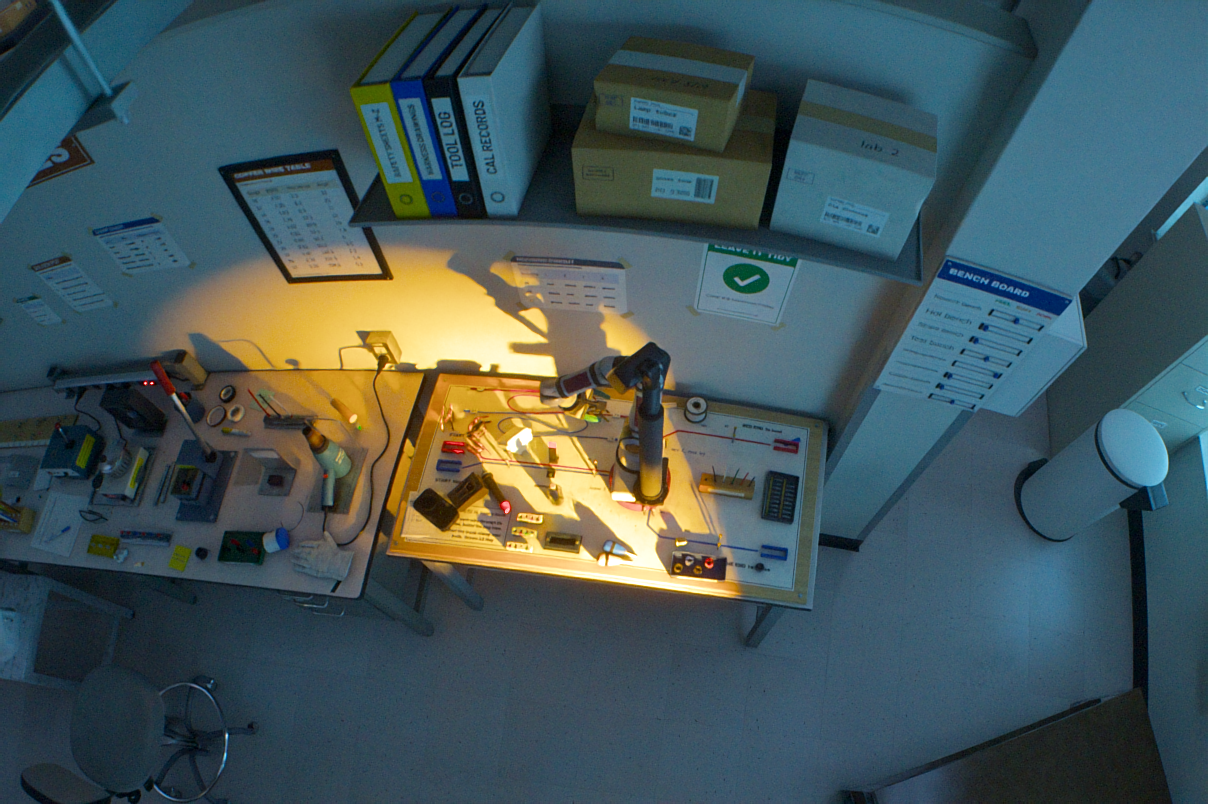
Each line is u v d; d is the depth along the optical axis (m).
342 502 1.725
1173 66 0.574
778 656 2.672
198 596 2.366
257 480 1.699
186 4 0.289
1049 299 1.162
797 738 2.633
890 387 1.593
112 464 1.507
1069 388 2.840
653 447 1.361
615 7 0.695
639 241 1.277
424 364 1.786
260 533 1.666
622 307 1.516
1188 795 2.410
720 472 1.866
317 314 1.497
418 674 2.469
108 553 1.582
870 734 2.675
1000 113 0.829
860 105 0.805
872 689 2.704
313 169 0.972
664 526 1.820
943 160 0.963
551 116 0.922
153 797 2.207
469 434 1.762
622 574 1.785
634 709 2.566
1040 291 1.145
